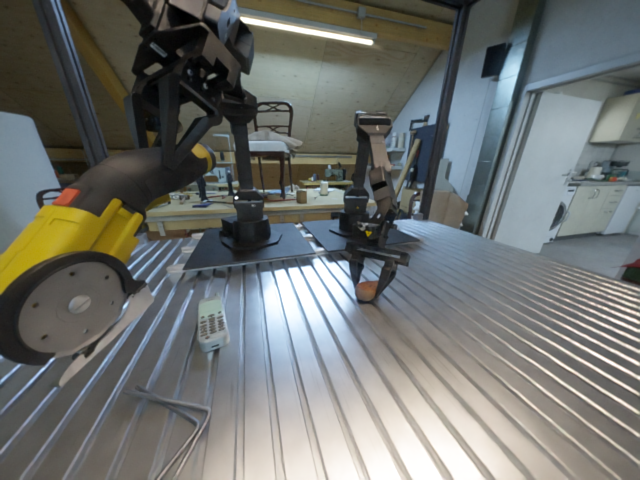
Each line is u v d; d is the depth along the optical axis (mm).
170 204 1614
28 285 117
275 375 310
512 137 2059
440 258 704
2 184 1804
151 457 223
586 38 1565
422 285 547
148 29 197
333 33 2176
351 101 3241
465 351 359
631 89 3357
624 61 1409
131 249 183
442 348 359
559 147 2240
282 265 644
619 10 1417
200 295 495
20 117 1856
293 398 280
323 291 515
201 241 759
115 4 1894
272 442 236
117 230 171
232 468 215
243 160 644
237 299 482
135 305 185
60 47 574
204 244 731
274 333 386
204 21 215
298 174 4911
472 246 815
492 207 2310
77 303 141
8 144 1792
